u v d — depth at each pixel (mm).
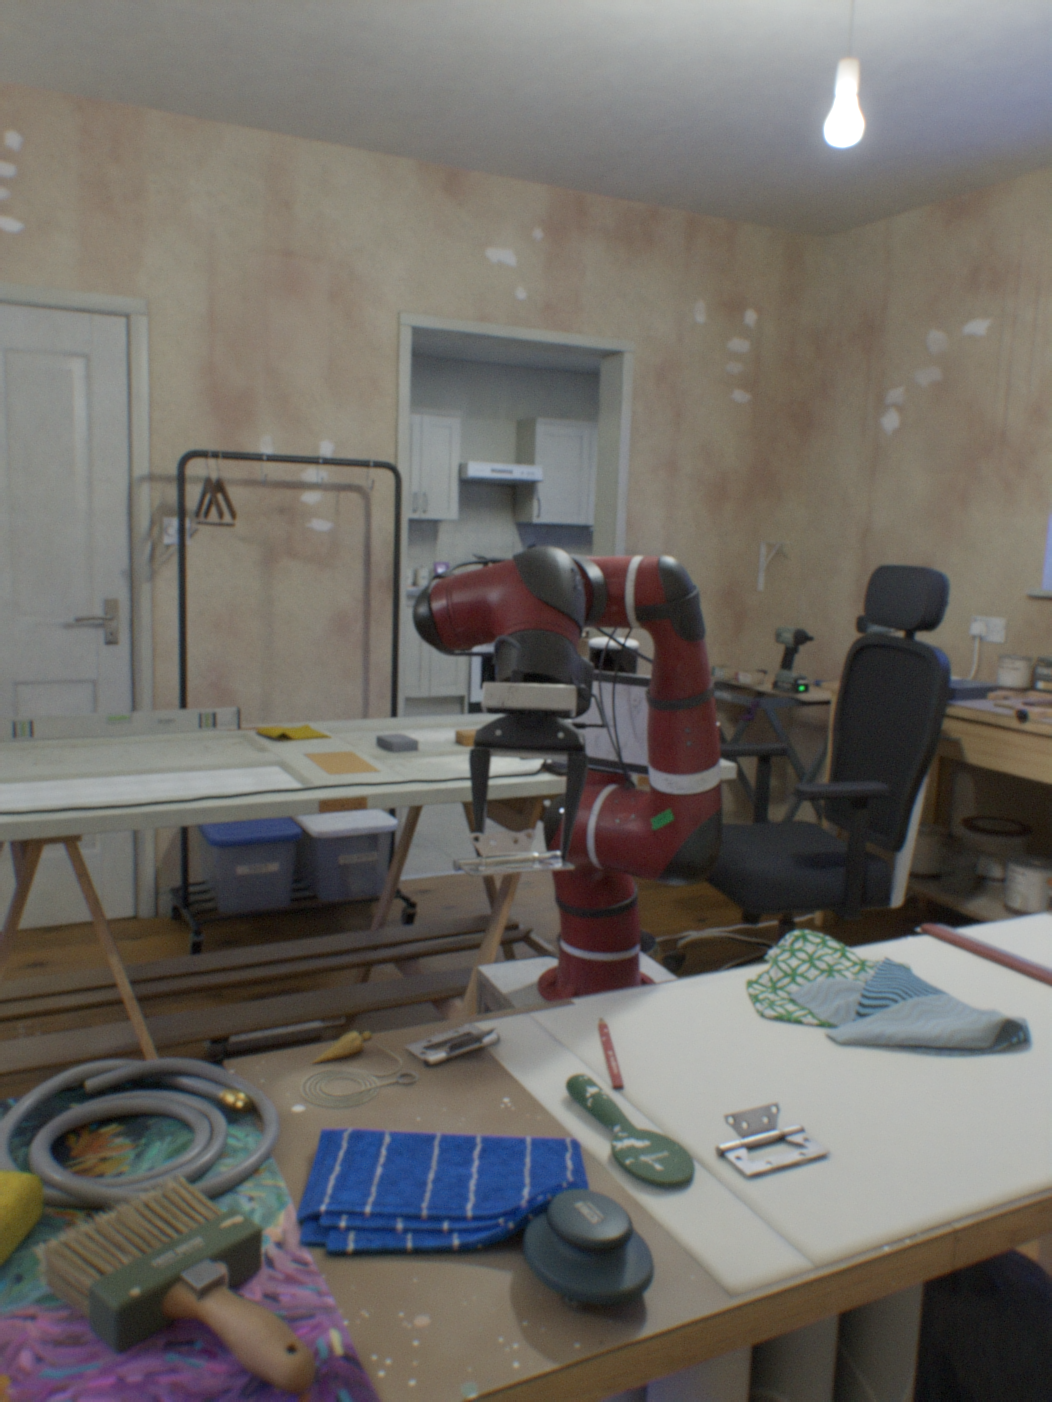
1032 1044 1354
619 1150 1067
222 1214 902
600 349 4222
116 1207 908
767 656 4794
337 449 3824
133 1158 1048
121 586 3576
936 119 3277
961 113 3225
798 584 4813
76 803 2081
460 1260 919
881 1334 1233
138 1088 1175
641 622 1551
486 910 3944
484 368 8324
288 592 3820
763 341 4549
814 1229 976
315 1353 810
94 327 3432
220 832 3476
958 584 4049
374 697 4015
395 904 3974
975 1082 1253
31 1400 758
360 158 3717
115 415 3495
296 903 3949
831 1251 947
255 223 3598
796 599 4820
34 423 3399
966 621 4022
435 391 8179
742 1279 907
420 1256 923
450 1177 1008
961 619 4042
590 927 1843
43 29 2875
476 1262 918
